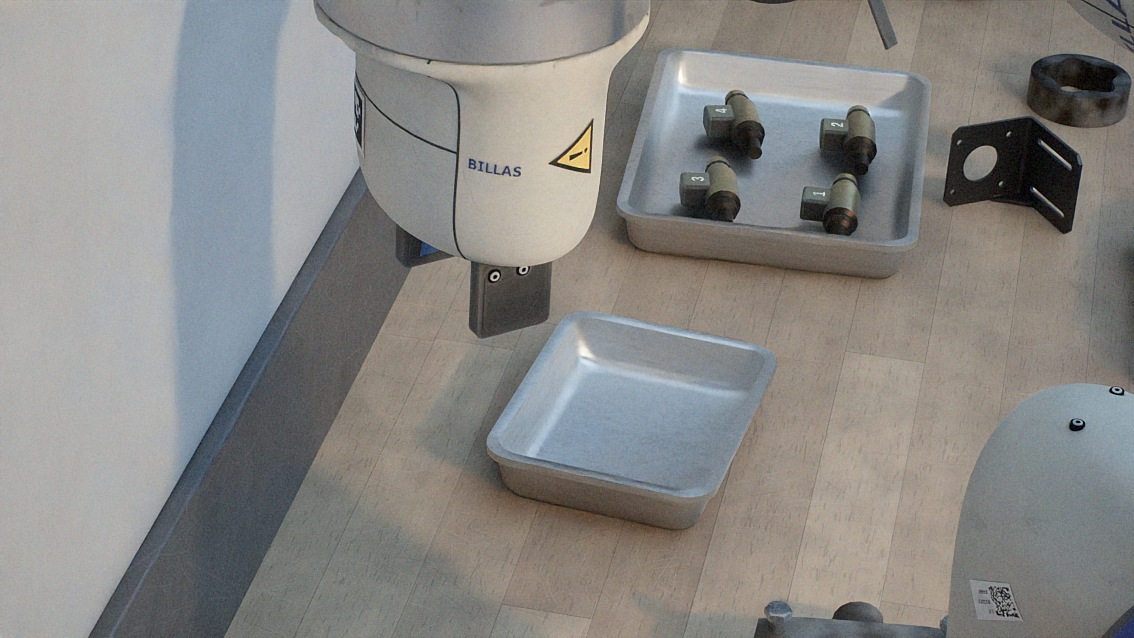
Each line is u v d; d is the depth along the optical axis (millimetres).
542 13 608
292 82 1187
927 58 1699
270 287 1203
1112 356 1414
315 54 1219
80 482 982
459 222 641
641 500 1255
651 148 1553
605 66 626
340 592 1215
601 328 1369
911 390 1377
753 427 1342
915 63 1692
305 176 1234
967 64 1694
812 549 1260
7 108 855
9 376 893
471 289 664
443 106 627
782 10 1747
